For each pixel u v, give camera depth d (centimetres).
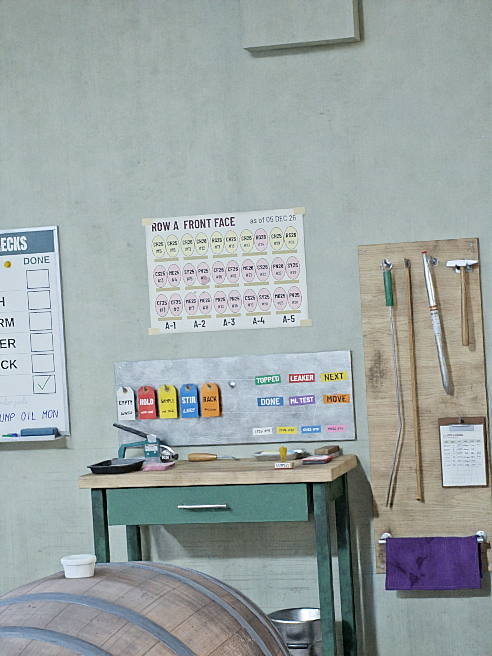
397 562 533.0
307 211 547.3
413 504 539.4
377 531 542.8
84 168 567.1
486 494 533.1
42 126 570.5
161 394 557.8
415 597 542.0
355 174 542.7
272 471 508.7
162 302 561.0
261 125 550.4
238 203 553.3
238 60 551.8
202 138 555.8
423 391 537.4
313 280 547.5
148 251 561.7
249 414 552.8
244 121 551.9
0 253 574.7
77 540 572.0
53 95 569.1
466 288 532.7
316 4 534.2
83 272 568.3
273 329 551.6
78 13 565.8
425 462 537.9
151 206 561.3
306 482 509.2
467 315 527.3
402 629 543.5
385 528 542.0
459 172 533.9
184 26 556.2
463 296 527.8
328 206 545.4
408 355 538.3
